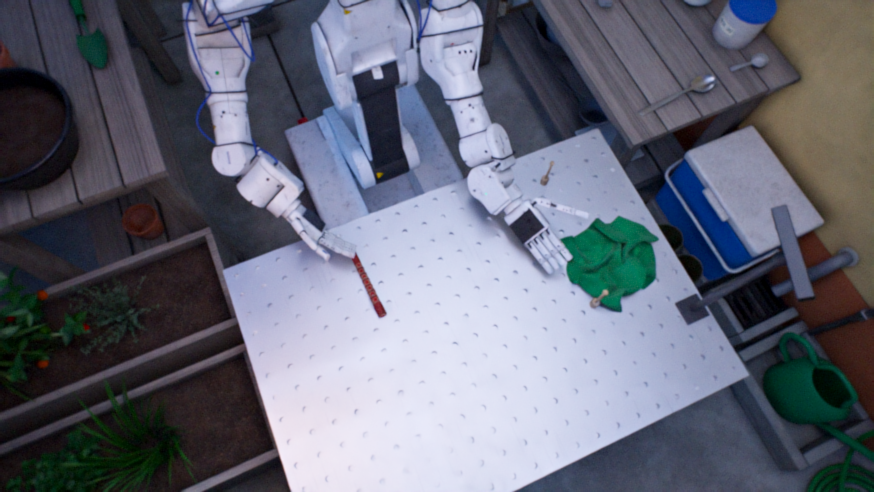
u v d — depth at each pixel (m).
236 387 1.568
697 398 1.292
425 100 2.536
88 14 1.637
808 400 1.869
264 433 1.527
